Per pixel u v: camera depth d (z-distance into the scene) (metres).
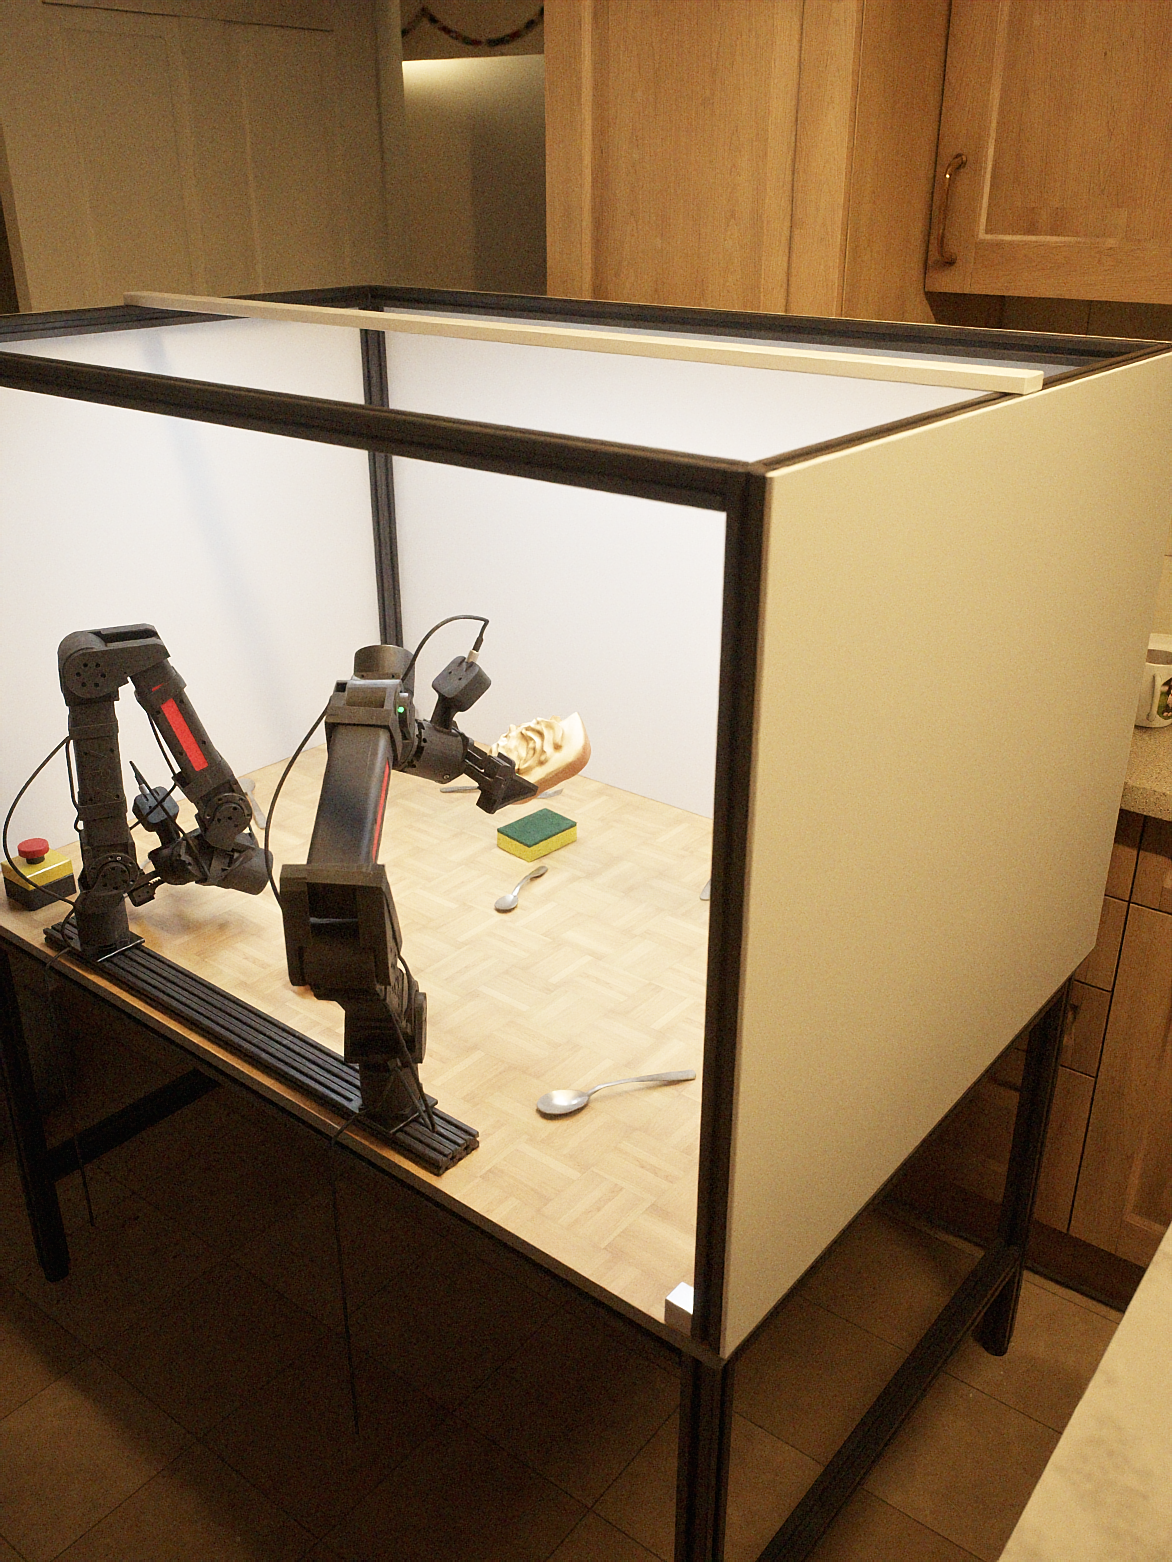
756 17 1.748
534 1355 2.046
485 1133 1.431
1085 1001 1.918
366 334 2.216
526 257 3.196
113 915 1.699
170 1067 2.699
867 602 0.998
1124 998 1.880
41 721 1.951
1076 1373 2.015
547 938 1.791
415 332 1.555
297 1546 1.764
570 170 1.992
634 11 1.849
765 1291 1.191
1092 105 1.778
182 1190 2.376
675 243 1.926
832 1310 2.126
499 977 1.705
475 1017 1.625
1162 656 1.929
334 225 2.908
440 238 3.322
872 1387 1.993
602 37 1.895
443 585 2.327
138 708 2.073
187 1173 2.416
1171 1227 1.198
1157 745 1.852
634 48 1.867
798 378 1.778
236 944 1.778
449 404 2.184
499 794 1.386
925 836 1.207
